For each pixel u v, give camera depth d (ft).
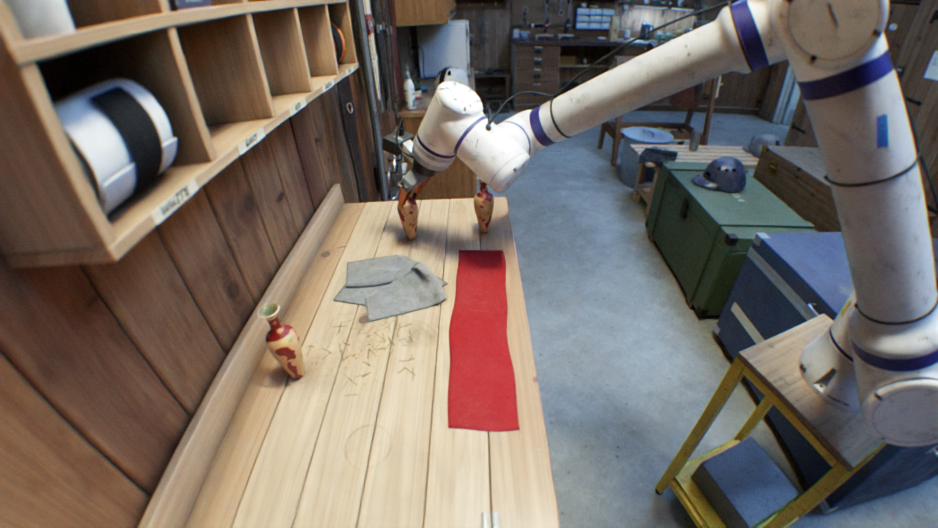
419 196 8.290
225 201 2.166
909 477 3.341
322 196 3.677
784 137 14.440
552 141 2.663
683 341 6.120
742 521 3.233
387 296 2.794
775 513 3.436
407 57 8.689
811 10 1.140
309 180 3.376
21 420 0.947
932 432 1.515
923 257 1.344
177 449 1.646
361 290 2.901
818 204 6.223
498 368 2.285
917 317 1.434
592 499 4.271
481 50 17.336
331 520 1.623
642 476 4.439
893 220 1.335
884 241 1.395
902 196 1.282
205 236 1.984
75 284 1.202
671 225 7.417
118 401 1.366
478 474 1.785
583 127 2.485
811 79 1.331
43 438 1.016
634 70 2.109
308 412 2.080
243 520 1.608
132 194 1.146
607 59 17.461
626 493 4.293
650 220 8.456
